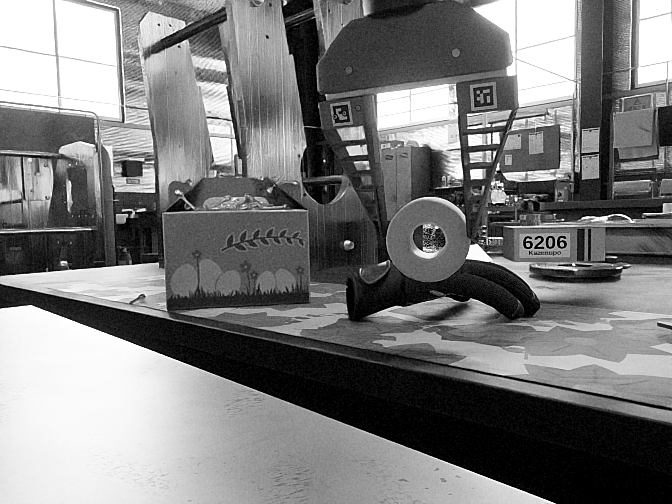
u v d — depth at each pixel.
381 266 0.638
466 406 0.404
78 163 2.721
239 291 0.746
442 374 0.419
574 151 7.579
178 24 1.389
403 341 0.526
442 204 0.439
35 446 0.213
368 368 0.466
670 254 1.366
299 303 0.769
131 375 0.307
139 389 0.281
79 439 0.219
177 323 0.668
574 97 7.590
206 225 0.732
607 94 7.204
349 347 0.511
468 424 0.418
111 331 0.818
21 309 0.548
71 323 0.467
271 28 1.137
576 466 0.365
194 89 1.427
